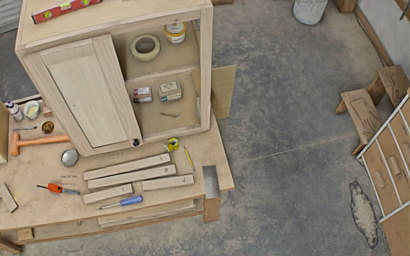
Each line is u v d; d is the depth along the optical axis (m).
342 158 2.395
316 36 2.935
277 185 2.308
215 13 3.047
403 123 1.768
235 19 3.013
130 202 1.498
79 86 1.165
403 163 1.819
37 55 0.979
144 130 1.633
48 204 1.504
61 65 1.053
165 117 1.665
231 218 2.204
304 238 2.132
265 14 3.049
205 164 1.609
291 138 2.472
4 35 2.982
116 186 1.555
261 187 2.302
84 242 2.111
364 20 2.973
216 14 3.041
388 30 2.663
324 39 2.921
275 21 3.009
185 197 1.535
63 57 1.017
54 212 1.487
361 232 2.134
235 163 2.384
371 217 2.177
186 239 2.139
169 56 1.321
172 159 1.620
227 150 2.429
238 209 2.232
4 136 1.613
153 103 1.702
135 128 1.475
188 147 1.649
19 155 1.618
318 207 2.229
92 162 1.609
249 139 2.469
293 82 2.700
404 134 1.774
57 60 1.020
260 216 2.208
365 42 2.922
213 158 1.623
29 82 2.707
